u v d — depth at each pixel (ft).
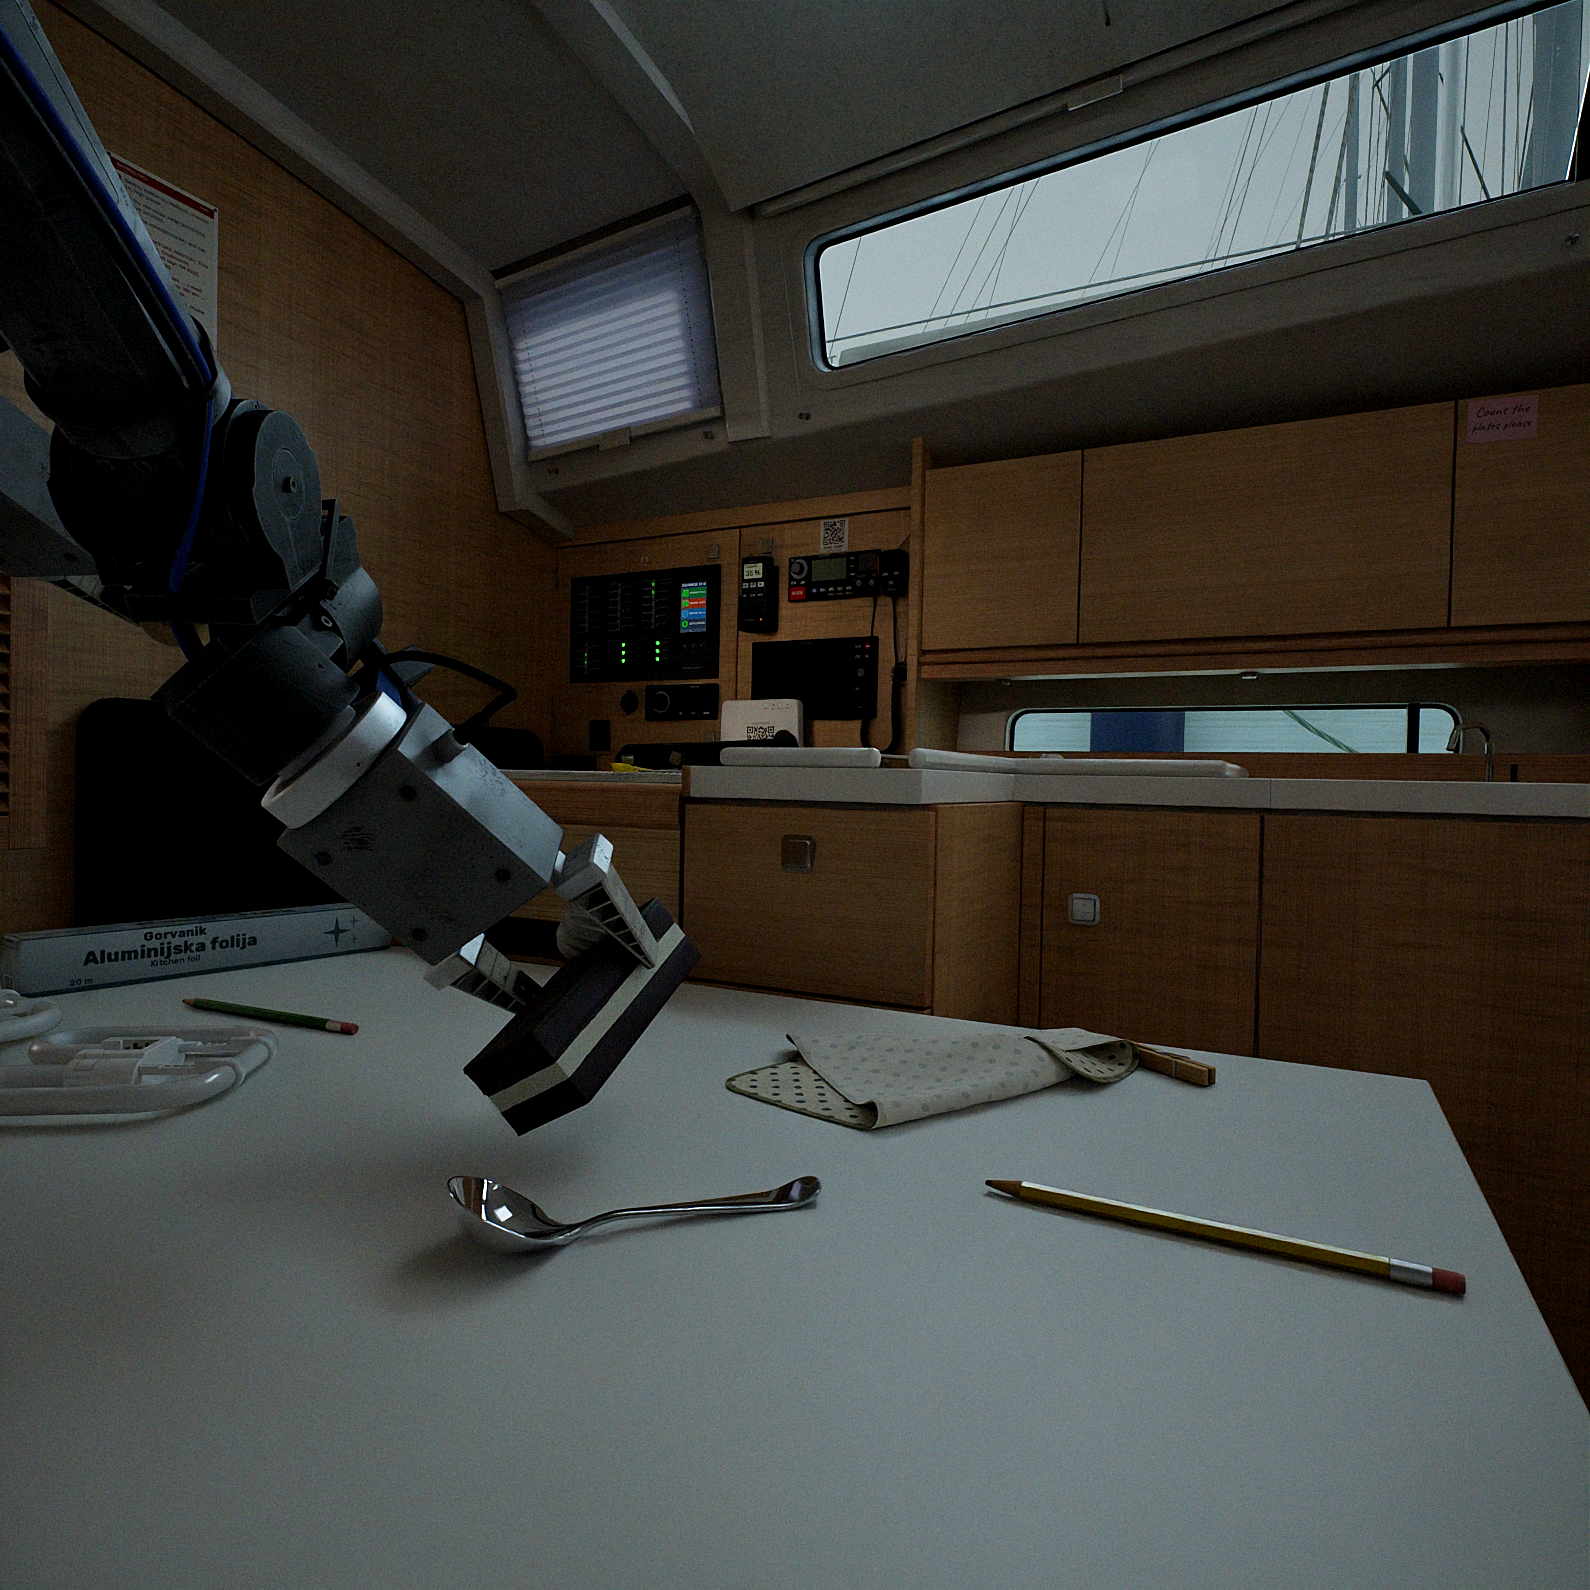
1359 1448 0.888
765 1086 1.885
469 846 1.414
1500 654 4.323
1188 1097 1.887
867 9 4.263
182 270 4.838
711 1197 1.391
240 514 1.151
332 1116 1.684
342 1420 0.897
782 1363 0.999
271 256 5.256
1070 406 5.063
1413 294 4.088
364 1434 0.879
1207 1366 1.010
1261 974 3.274
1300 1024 3.222
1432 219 3.985
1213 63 4.227
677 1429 0.895
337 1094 1.799
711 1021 2.399
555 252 6.171
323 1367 0.976
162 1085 1.651
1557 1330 2.916
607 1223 1.304
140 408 1.041
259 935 2.930
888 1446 0.878
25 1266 1.160
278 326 5.302
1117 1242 1.280
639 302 5.876
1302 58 4.053
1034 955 3.620
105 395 1.028
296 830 1.391
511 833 1.449
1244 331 4.424
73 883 4.495
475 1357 0.998
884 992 2.835
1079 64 4.300
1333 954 3.177
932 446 5.565
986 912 3.269
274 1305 1.087
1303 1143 1.654
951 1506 0.807
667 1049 2.143
